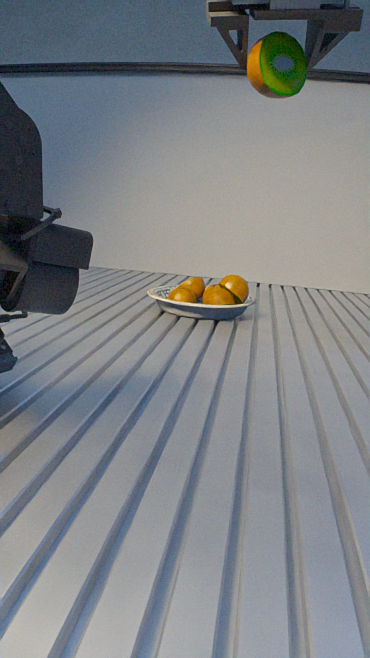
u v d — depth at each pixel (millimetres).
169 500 281
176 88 1184
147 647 189
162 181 1248
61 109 1246
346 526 276
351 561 250
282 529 260
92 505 269
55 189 1302
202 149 1211
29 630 179
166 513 268
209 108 1183
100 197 1286
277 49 363
